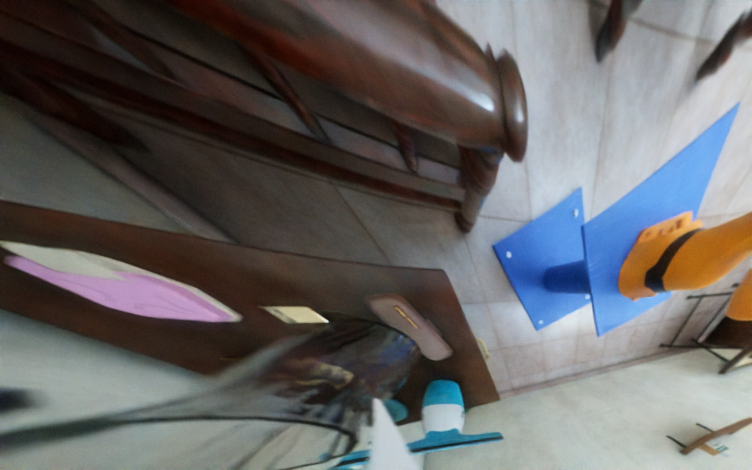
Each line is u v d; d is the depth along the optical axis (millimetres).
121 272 276
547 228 804
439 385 464
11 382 295
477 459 845
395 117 274
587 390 1343
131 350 330
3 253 277
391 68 254
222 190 576
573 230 847
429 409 379
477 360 512
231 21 234
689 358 1772
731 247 346
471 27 586
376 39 247
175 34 334
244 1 229
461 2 574
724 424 982
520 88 290
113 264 280
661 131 818
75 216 270
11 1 319
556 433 968
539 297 968
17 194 399
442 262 746
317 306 338
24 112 476
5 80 433
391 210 646
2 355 302
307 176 588
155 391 348
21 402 89
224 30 238
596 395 1278
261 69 291
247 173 572
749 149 1000
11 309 297
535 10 613
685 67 771
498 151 317
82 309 303
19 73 444
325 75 251
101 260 279
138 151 545
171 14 331
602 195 833
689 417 1037
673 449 849
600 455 833
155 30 332
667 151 858
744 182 1081
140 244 282
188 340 333
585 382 1454
